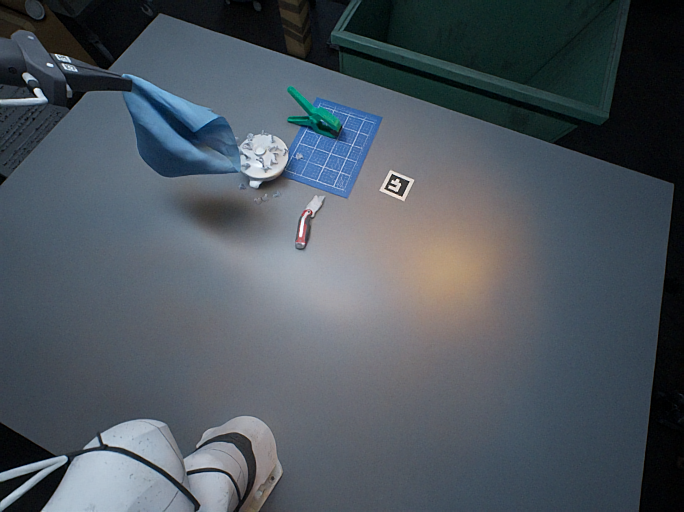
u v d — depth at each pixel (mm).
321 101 938
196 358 699
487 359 696
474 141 891
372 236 795
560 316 727
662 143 1899
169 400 671
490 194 834
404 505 608
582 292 746
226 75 977
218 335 715
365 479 622
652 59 2128
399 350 703
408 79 1010
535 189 839
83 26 1919
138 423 349
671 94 2026
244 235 798
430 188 841
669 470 1339
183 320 727
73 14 1851
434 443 642
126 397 673
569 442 642
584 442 642
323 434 649
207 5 2323
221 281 758
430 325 721
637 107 1991
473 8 1216
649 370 688
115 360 698
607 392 673
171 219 813
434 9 1275
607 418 657
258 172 778
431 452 637
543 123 956
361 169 862
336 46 2152
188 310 735
